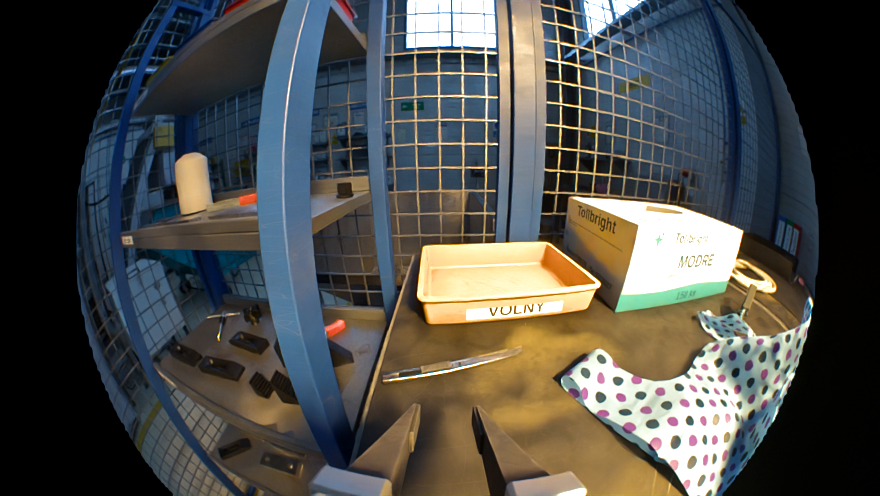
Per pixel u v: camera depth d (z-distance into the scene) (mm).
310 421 176
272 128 139
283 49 129
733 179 450
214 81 273
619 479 85
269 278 155
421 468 120
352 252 1426
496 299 267
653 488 64
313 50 153
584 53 2578
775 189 443
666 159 1726
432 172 3975
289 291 156
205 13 240
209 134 3494
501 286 362
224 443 352
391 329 276
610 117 2554
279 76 133
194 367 299
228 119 3443
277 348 364
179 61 147
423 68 3382
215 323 458
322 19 151
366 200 421
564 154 3674
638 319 255
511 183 475
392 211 1770
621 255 271
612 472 93
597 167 3037
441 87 3498
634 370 180
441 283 375
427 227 1813
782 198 434
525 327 270
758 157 576
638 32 1550
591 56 2618
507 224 518
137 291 613
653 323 241
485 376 203
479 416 101
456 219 1794
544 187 4036
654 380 160
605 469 98
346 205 330
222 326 454
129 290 202
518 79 399
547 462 117
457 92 3528
